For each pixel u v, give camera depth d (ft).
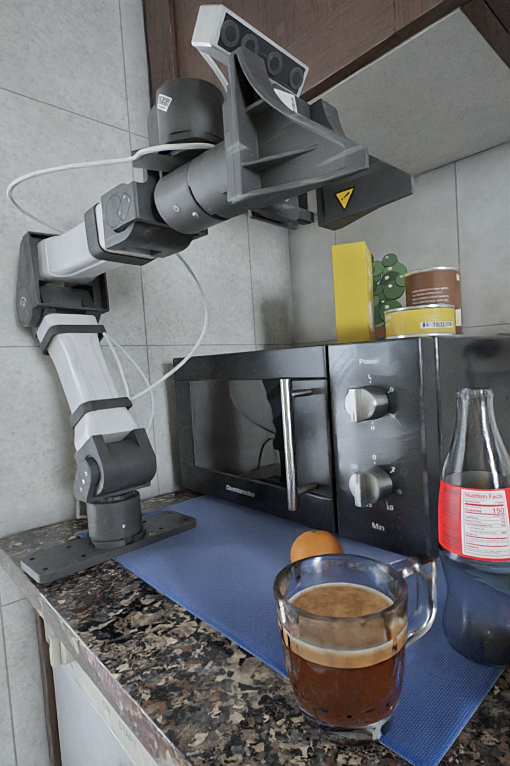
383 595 0.919
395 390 1.397
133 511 1.719
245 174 0.889
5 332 1.989
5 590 1.984
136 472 1.657
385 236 2.670
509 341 1.839
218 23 0.921
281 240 3.205
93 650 1.117
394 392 1.400
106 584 1.462
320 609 0.882
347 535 1.590
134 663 1.059
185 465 2.363
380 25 1.413
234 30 0.944
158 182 1.224
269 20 1.792
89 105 2.254
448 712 0.854
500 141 2.121
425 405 1.345
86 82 2.244
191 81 1.133
